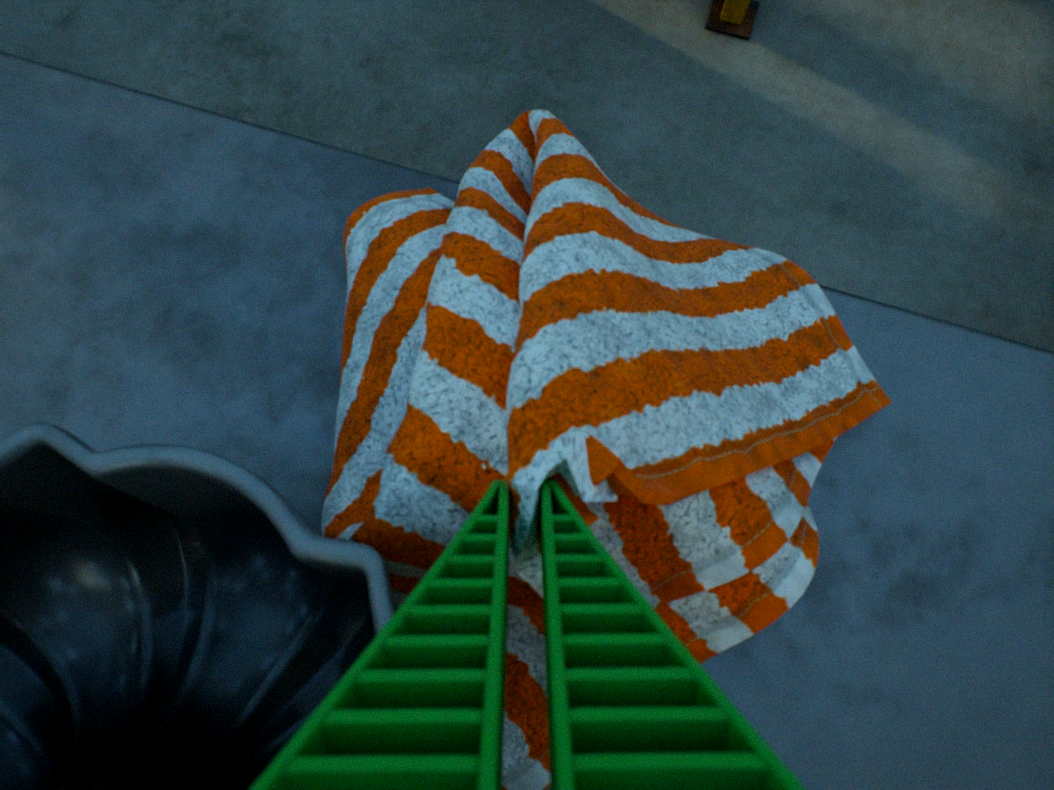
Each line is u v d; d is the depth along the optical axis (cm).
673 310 24.1
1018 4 125.5
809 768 25.9
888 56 123.4
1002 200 116.3
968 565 27.6
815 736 26.2
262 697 25.7
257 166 32.4
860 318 30.1
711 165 118.9
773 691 26.6
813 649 26.9
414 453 20.7
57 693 26.3
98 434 29.5
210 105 123.5
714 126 120.7
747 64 123.5
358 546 18.6
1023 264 113.5
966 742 26.0
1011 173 117.5
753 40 124.7
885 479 28.4
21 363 30.3
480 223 24.5
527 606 24.8
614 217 25.4
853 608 27.2
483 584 13.7
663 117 121.3
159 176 32.4
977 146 118.8
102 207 32.0
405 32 126.4
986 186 117.0
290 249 31.4
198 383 29.9
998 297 112.3
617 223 25.3
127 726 24.4
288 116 122.6
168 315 30.7
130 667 26.3
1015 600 27.2
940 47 123.6
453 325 21.6
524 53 124.9
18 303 31.0
